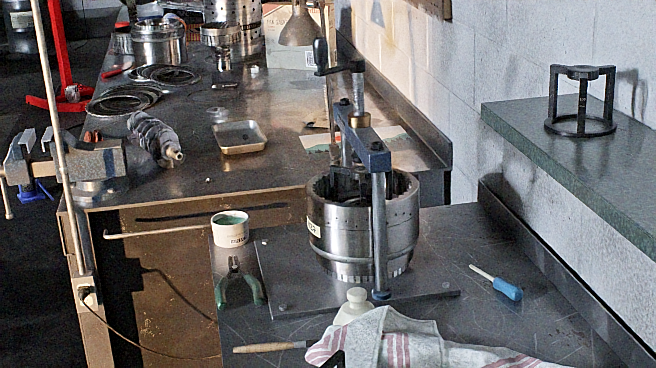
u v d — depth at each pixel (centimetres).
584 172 113.7
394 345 147.6
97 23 908.7
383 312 152.7
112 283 238.7
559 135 128.4
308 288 171.7
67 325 340.9
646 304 137.2
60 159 211.8
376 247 162.3
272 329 159.8
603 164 116.1
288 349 153.1
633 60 132.5
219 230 192.9
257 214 238.9
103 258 235.4
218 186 230.8
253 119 287.6
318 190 179.2
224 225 192.0
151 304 243.2
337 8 381.7
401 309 164.2
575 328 154.4
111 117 299.2
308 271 178.6
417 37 255.4
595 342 149.7
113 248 234.9
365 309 154.3
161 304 243.8
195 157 254.2
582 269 159.9
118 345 246.2
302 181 231.0
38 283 376.8
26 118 628.2
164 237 236.4
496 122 140.3
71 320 344.5
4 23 891.2
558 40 158.8
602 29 141.4
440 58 235.0
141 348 247.9
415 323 157.9
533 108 142.1
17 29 838.0
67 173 213.9
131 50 395.1
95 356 237.2
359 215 164.6
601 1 140.5
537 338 152.0
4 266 394.7
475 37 205.3
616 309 147.9
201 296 245.2
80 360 316.2
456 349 144.3
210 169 243.7
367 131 165.7
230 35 338.4
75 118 620.9
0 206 465.8
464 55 214.0
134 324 244.6
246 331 159.6
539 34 167.1
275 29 348.2
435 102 244.8
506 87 188.0
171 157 241.9
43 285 374.7
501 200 200.3
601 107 140.7
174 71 356.9
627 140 124.8
